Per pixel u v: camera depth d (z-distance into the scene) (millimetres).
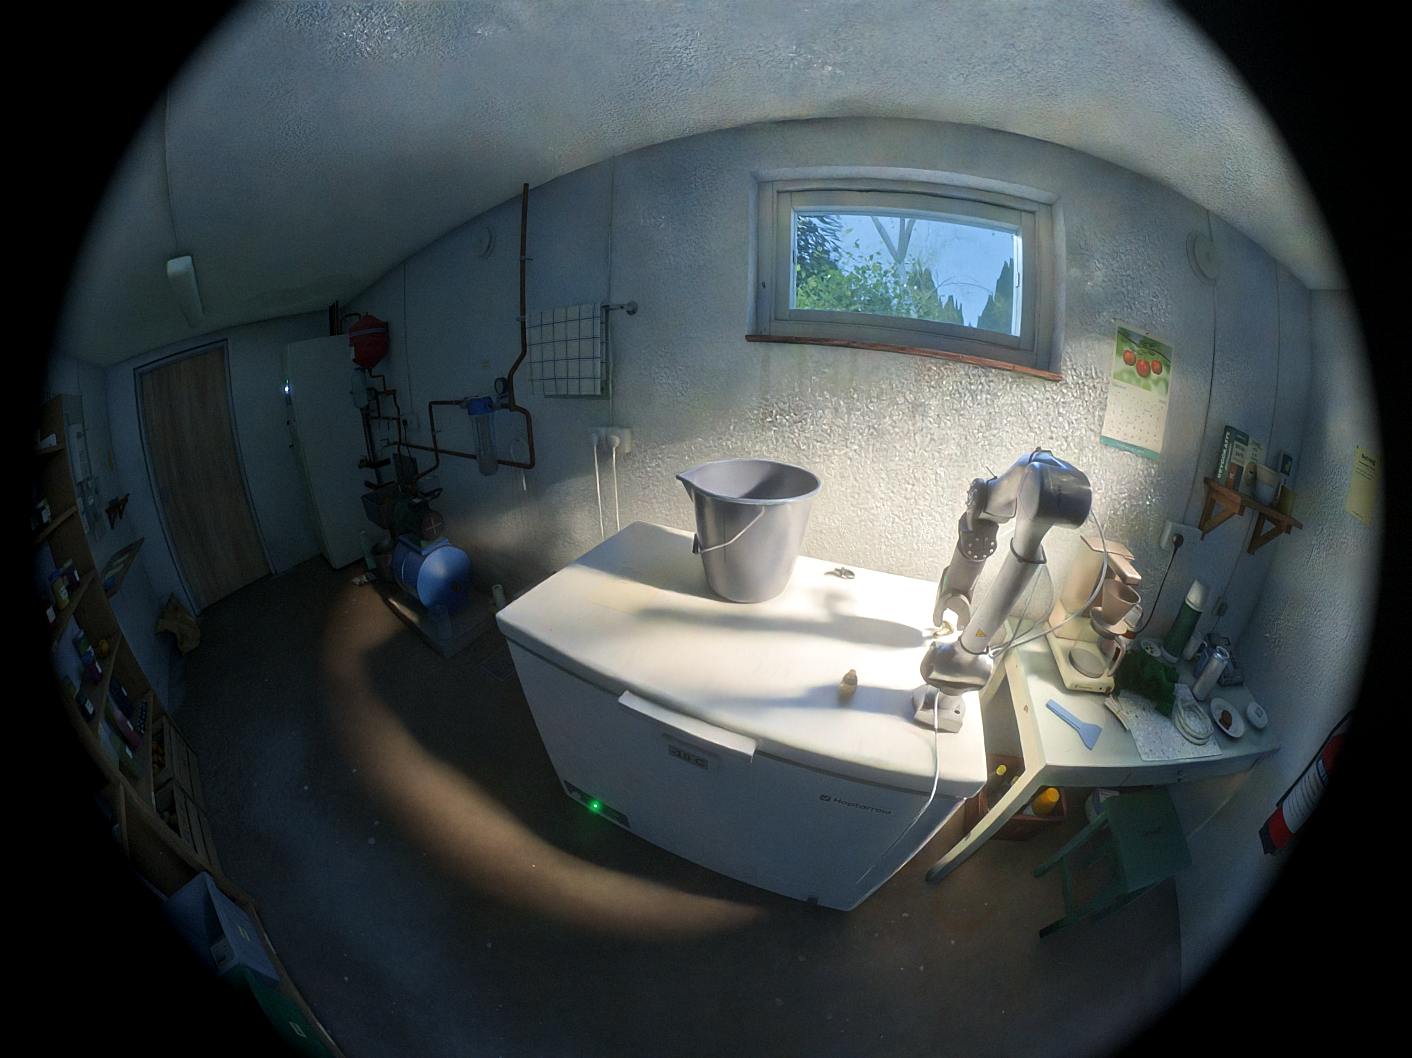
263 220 566
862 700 621
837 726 573
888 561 1115
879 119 695
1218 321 383
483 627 1927
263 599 1759
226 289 825
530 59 461
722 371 1152
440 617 1845
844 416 1043
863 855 596
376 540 2611
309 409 1898
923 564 1069
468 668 1679
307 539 2384
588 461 1491
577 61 506
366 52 227
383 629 1822
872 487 1071
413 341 1835
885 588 954
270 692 1115
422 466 2158
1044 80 301
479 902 695
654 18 394
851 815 564
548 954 595
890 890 789
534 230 1257
